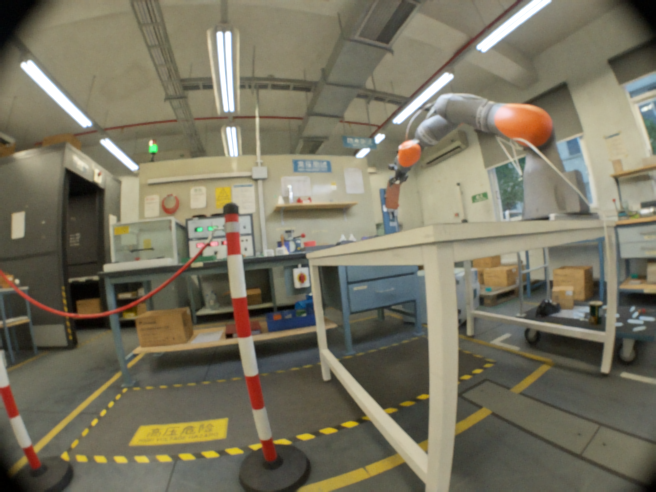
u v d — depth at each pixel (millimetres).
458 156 4014
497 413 808
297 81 2353
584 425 553
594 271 2085
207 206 2121
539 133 653
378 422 666
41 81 1062
